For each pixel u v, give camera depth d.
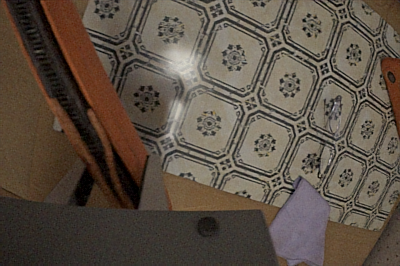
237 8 0.351
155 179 0.119
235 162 0.411
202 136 0.392
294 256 0.480
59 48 0.102
